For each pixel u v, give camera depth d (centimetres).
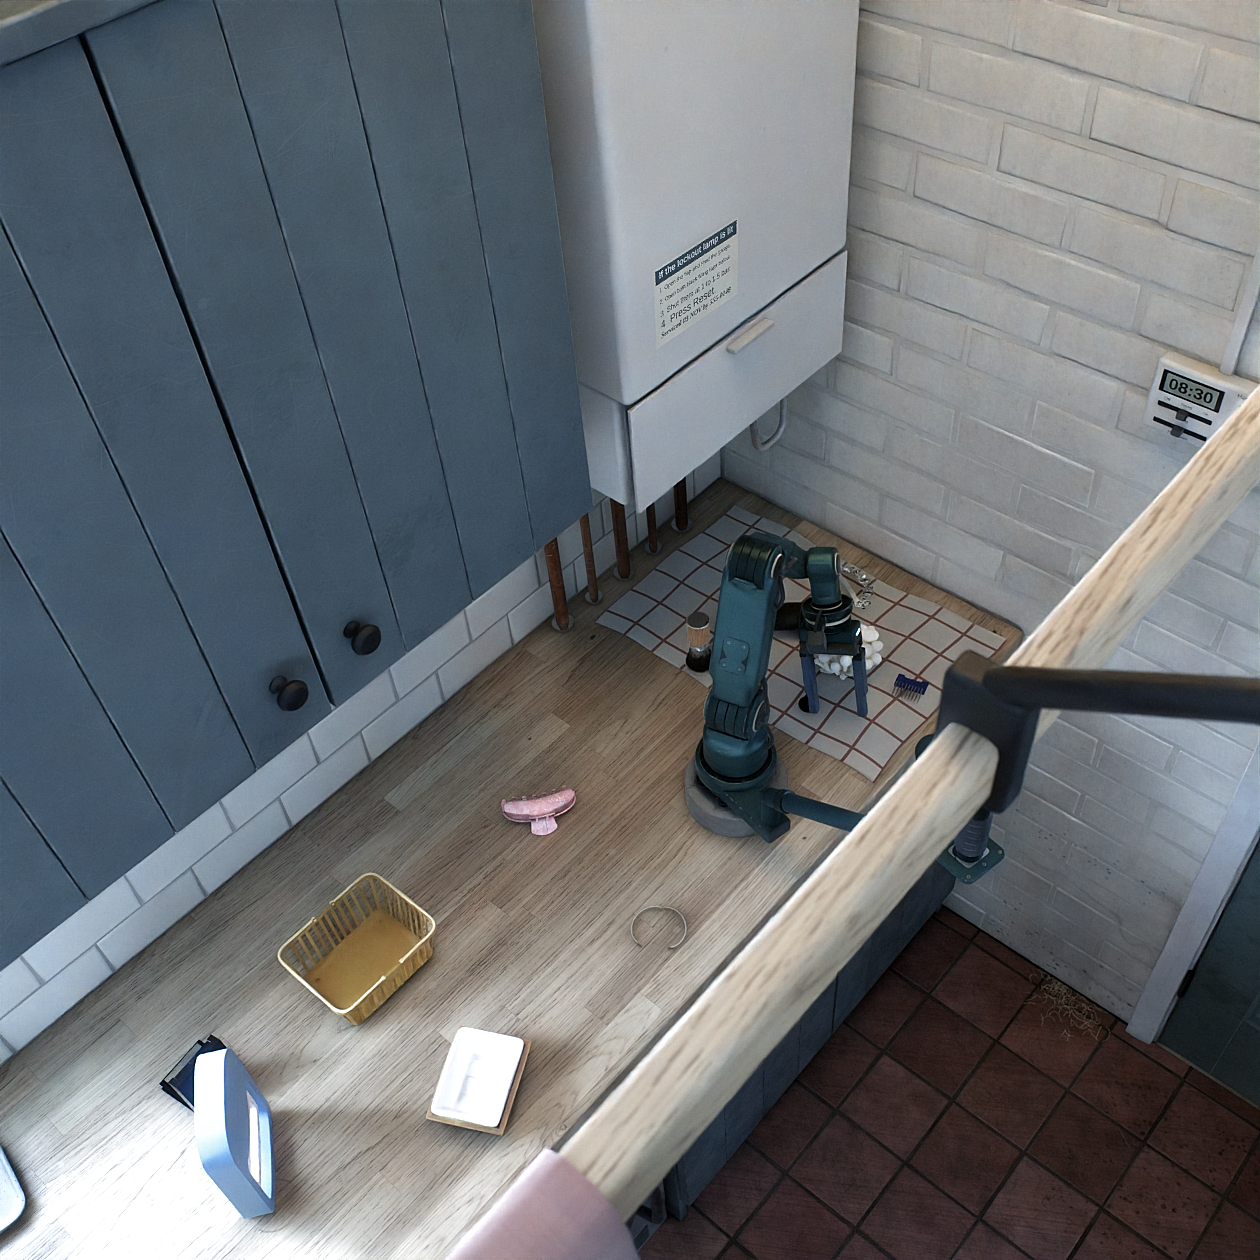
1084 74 152.2
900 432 206.7
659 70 134.8
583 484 155.5
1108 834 232.5
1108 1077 257.3
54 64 87.3
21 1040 174.4
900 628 216.2
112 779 121.2
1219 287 156.6
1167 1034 257.1
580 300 152.3
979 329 184.5
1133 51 146.6
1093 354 174.0
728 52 141.6
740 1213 244.1
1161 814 219.6
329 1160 163.2
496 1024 174.0
